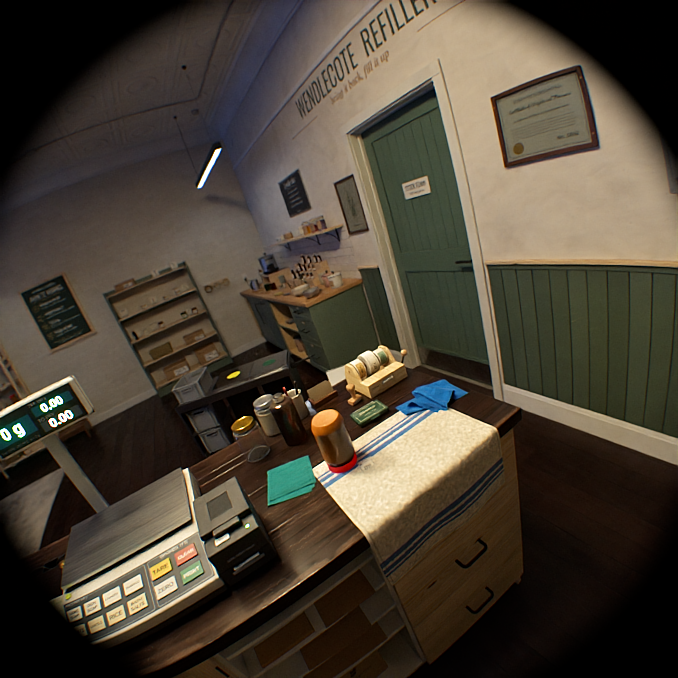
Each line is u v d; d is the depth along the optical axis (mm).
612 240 1314
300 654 808
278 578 644
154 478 2819
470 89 1512
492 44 1301
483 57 1371
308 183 3241
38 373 4067
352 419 1069
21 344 3901
